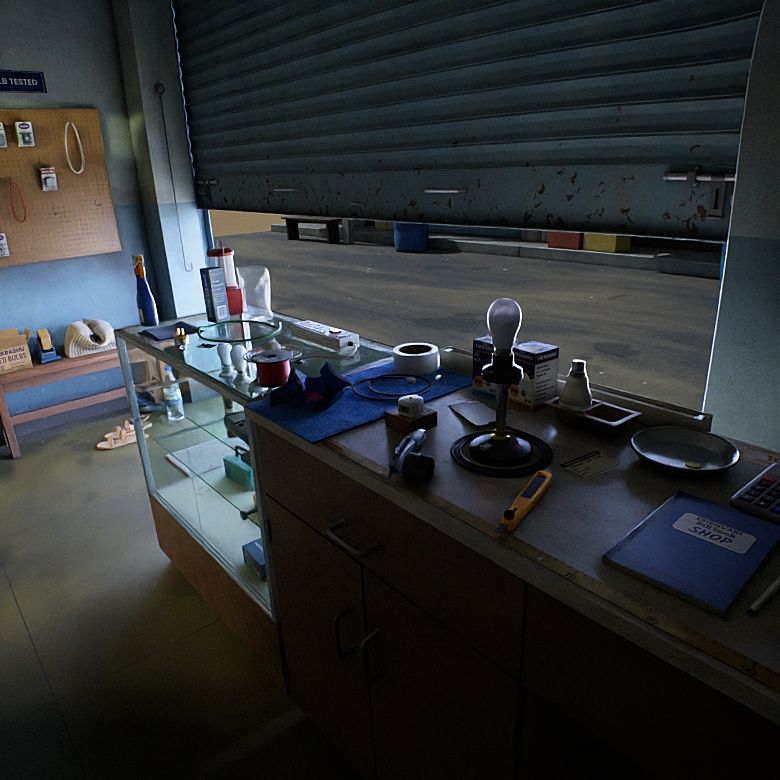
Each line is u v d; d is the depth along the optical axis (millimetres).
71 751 1484
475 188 1918
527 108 1703
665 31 1360
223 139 3104
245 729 1542
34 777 1425
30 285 3231
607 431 1010
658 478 888
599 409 1060
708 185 1385
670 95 1397
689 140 1395
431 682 981
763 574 672
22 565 2237
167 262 3440
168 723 1563
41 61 2990
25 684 1692
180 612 1974
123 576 2163
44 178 3093
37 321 3300
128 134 3356
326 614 1228
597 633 677
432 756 1046
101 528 2465
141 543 2354
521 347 1137
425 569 908
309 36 2346
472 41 1780
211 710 1602
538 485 858
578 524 787
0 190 3002
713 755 596
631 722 670
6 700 1640
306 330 1655
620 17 1436
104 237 3394
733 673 544
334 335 1581
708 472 857
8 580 2152
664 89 1408
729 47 1279
